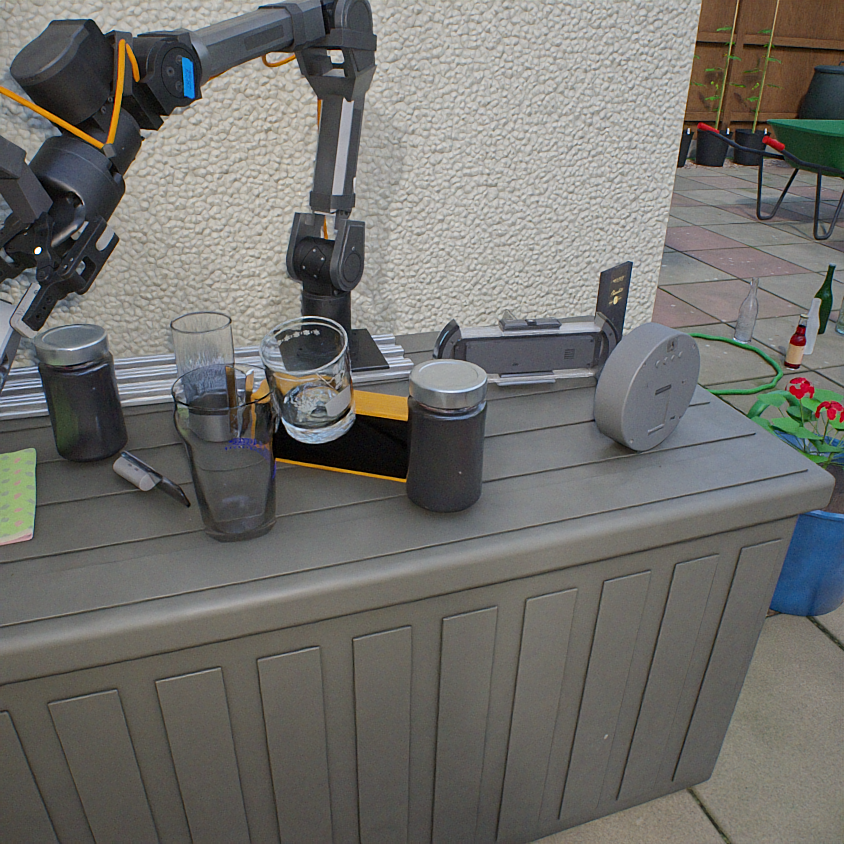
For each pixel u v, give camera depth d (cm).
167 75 64.6
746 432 90.4
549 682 84.7
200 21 91.5
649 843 102.2
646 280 131.3
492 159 112.1
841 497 139.4
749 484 80.6
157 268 103.6
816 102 616.4
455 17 101.0
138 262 102.4
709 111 639.1
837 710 122.9
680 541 78.3
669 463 83.6
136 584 64.0
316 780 79.6
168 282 105.0
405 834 89.6
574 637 83.0
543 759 91.5
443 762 85.2
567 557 73.5
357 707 76.3
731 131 655.2
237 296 109.2
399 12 98.5
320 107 94.8
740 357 256.7
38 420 89.5
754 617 92.4
